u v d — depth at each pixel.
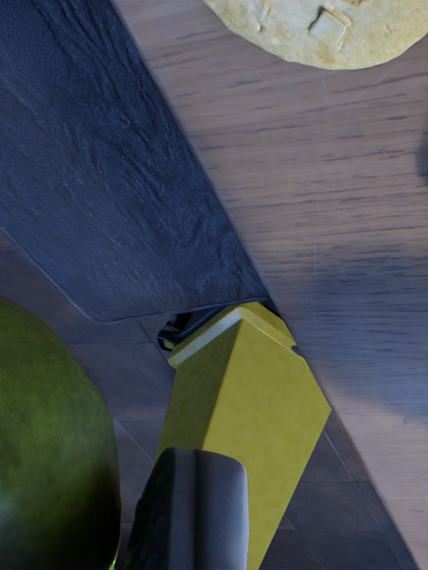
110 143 0.634
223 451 1.471
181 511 0.093
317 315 0.356
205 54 0.258
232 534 0.094
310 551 2.821
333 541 2.718
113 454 0.105
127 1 0.248
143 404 2.191
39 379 0.091
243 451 1.500
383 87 0.257
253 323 1.575
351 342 0.368
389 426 0.420
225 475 0.101
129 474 2.562
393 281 0.330
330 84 0.260
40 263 0.763
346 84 0.259
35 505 0.087
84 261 0.746
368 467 0.460
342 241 0.316
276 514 1.519
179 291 0.762
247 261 0.709
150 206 0.684
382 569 2.843
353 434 0.433
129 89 0.583
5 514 0.084
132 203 0.684
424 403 0.398
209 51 0.257
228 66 0.261
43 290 1.848
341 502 2.471
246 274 0.725
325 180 0.293
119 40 0.550
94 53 0.563
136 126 0.613
